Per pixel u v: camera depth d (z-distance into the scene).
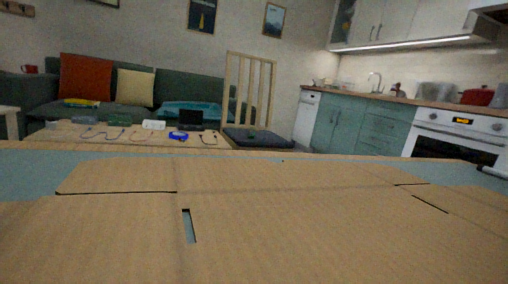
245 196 0.170
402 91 2.180
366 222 0.161
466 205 0.224
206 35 2.611
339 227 0.149
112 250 0.101
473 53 1.934
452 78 2.058
